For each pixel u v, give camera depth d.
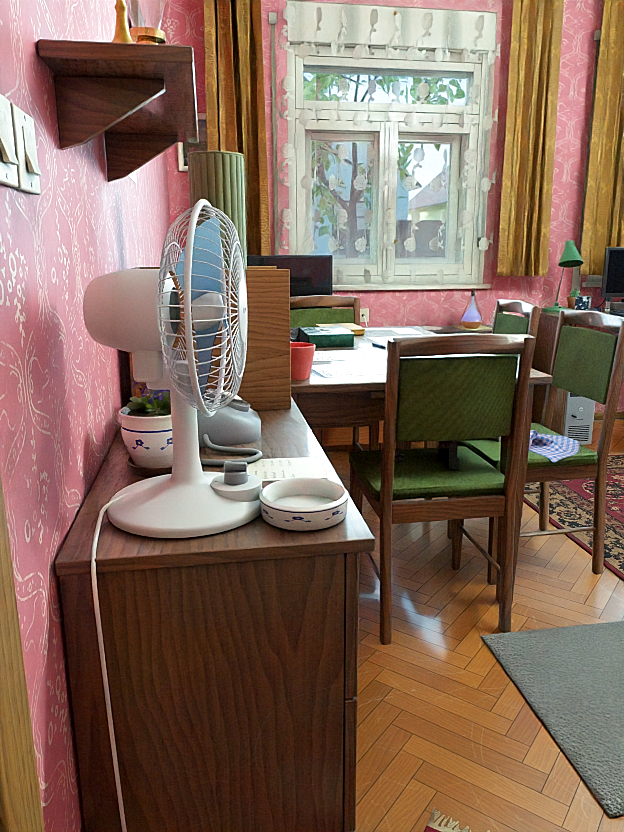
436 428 1.777
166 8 3.417
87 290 0.793
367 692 1.697
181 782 0.837
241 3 3.334
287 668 0.824
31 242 0.711
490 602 2.126
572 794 1.378
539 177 3.768
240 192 1.450
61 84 0.847
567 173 3.970
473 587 2.221
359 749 1.504
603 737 1.527
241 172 1.449
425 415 1.763
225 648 0.804
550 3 3.509
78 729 0.796
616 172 3.824
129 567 0.747
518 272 3.827
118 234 1.434
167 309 0.794
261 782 0.857
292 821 0.879
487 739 1.533
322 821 0.887
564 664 1.795
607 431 2.180
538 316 2.597
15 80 0.675
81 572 0.739
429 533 2.643
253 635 0.806
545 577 2.287
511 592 1.939
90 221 1.087
